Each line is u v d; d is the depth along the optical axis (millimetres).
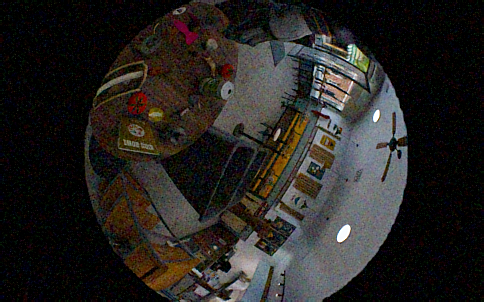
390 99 681
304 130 3866
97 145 208
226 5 367
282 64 2127
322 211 2877
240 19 117
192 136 447
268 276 2299
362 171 1729
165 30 120
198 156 593
